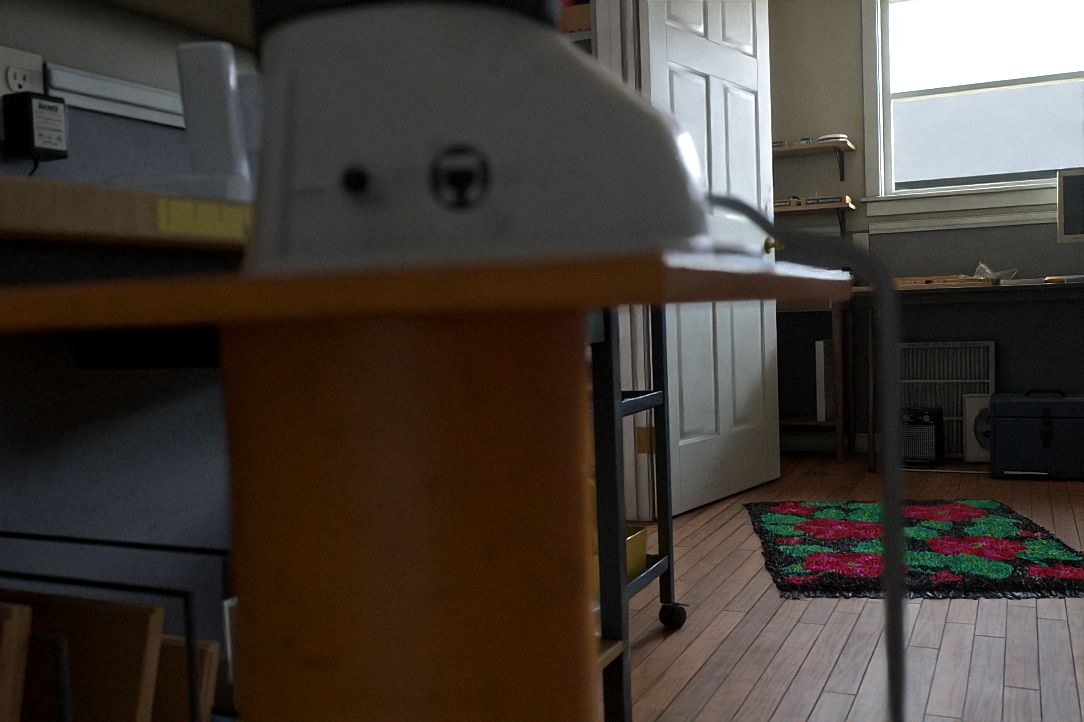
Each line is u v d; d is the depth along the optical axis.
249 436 0.400
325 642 0.386
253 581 0.405
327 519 0.382
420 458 0.379
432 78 0.374
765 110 3.992
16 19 1.276
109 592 1.393
